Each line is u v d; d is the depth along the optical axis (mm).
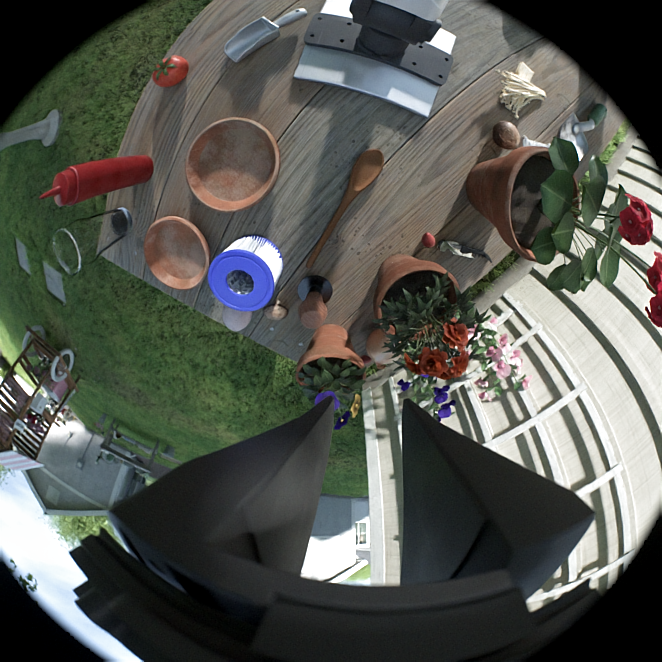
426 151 218
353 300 413
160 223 287
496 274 1035
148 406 2546
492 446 696
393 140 215
